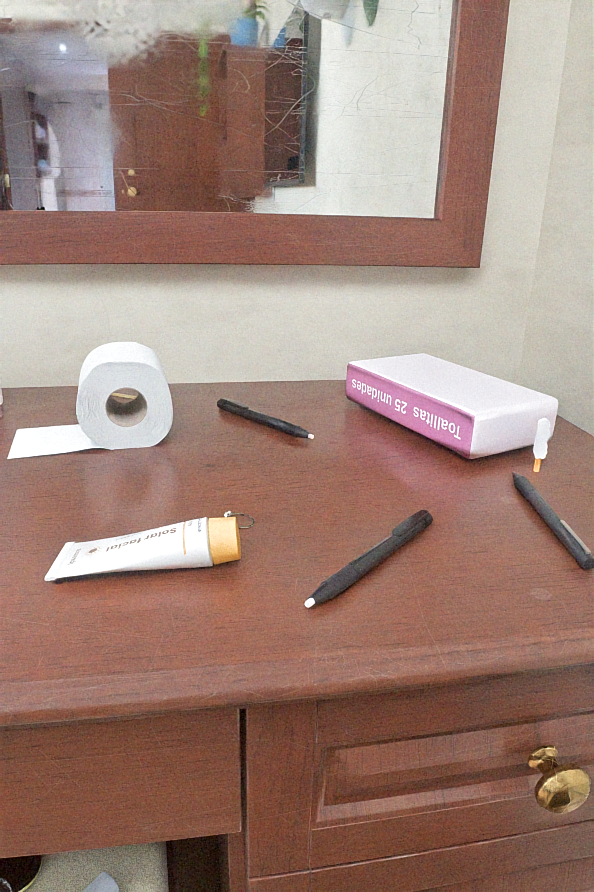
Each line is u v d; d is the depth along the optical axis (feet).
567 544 1.315
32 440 1.834
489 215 2.446
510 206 2.446
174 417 2.062
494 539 1.370
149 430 1.797
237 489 1.570
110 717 0.969
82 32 1.954
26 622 1.058
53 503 1.470
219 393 2.325
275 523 1.413
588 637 1.073
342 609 1.122
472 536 1.380
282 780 1.122
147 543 1.190
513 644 1.049
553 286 2.435
